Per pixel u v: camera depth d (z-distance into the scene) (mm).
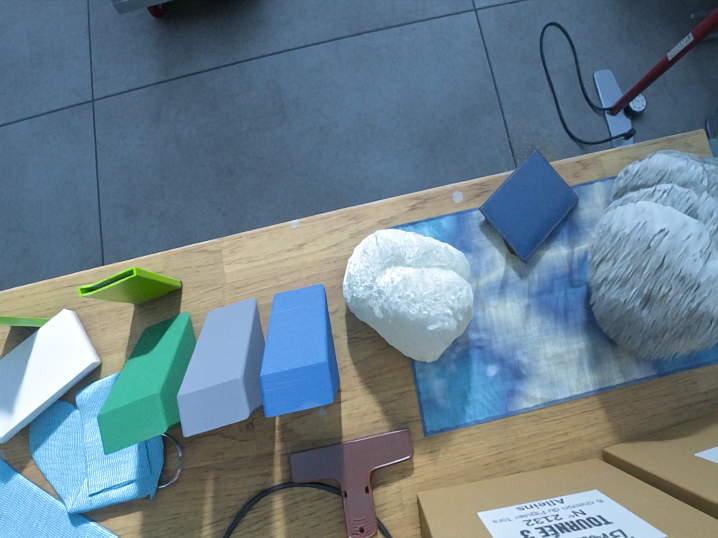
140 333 447
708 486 292
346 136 1405
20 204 1413
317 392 325
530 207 438
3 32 1520
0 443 411
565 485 362
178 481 422
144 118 1442
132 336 446
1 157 1442
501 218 435
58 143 1441
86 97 1464
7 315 455
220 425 323
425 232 451
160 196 1397
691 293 321
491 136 1387
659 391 419
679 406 416
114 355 444
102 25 1506
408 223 453
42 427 431
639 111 1342
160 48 1482
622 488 335
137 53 1482
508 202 439
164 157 1417
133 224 1386
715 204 349
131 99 1455
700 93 1386
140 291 406
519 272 441
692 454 344
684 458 342
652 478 338
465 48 1439
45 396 412
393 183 1375
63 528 416
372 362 434
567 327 431
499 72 1421
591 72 1410
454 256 391
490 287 440
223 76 1455
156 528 416
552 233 446
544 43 1432
